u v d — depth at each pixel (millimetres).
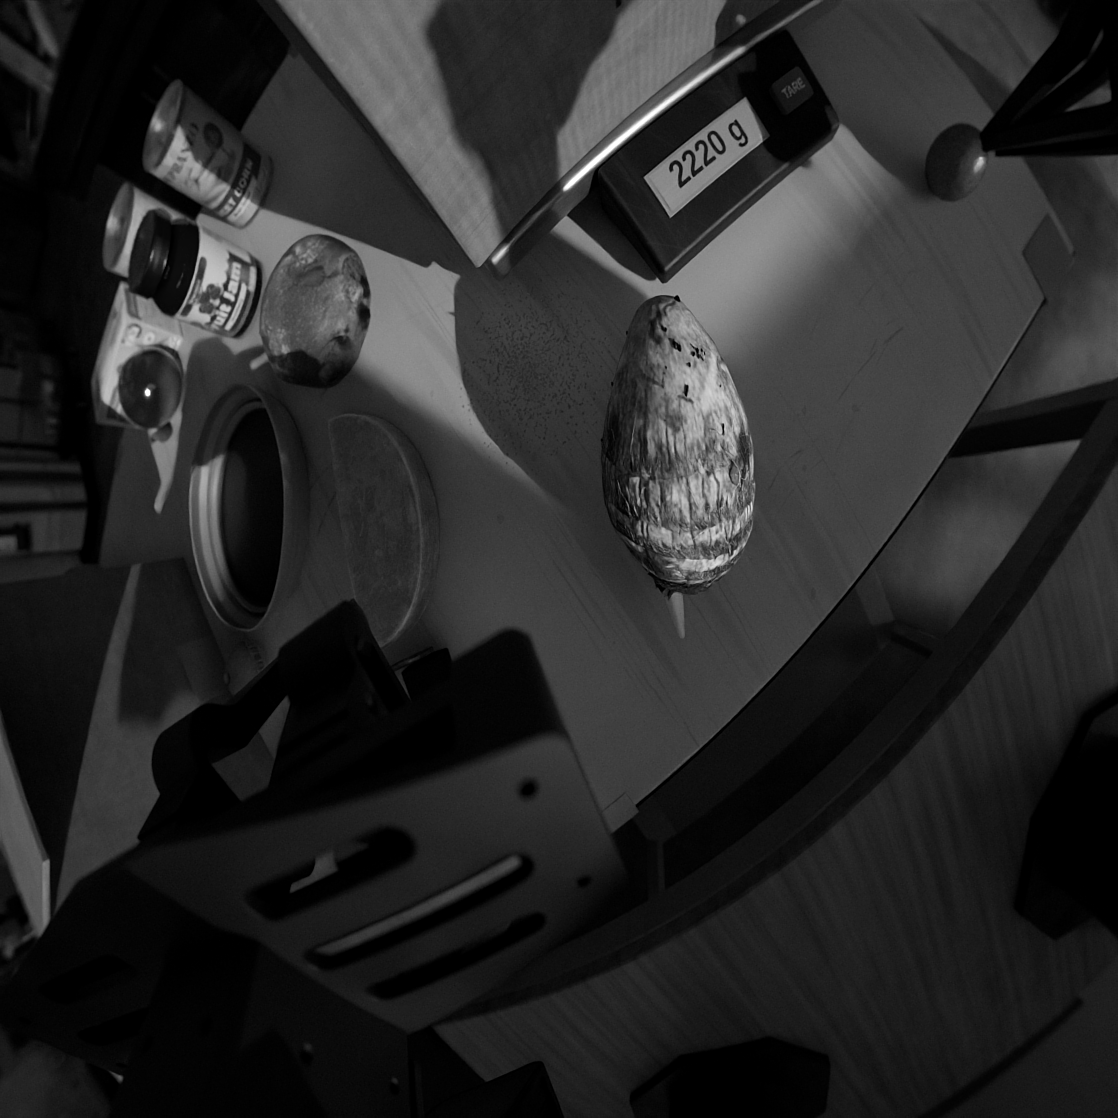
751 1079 211
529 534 241
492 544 246
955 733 174
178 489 317
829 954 201
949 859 178
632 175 179
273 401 249
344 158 243
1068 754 149
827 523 207
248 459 279
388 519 227
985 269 162
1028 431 248
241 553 291
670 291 212
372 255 245
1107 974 251
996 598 183
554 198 182
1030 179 140
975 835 173
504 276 207
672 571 168
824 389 200
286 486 239
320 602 279
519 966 60
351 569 235
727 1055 217
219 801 65
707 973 220
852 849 193
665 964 225
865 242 182
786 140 168
